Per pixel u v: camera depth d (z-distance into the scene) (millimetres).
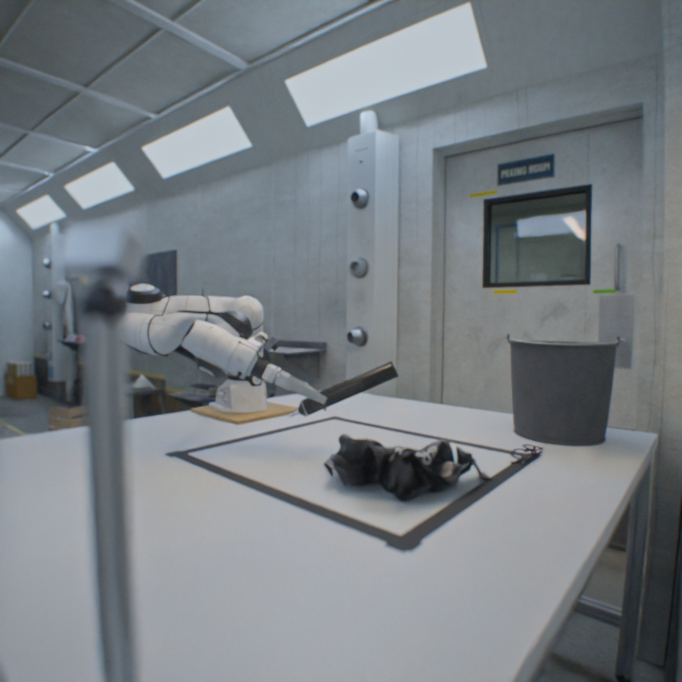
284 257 3213
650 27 1753
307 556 610
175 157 3696
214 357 1066
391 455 847
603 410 1164
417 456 890
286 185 3178
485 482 899
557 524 706
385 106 2557
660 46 1785
